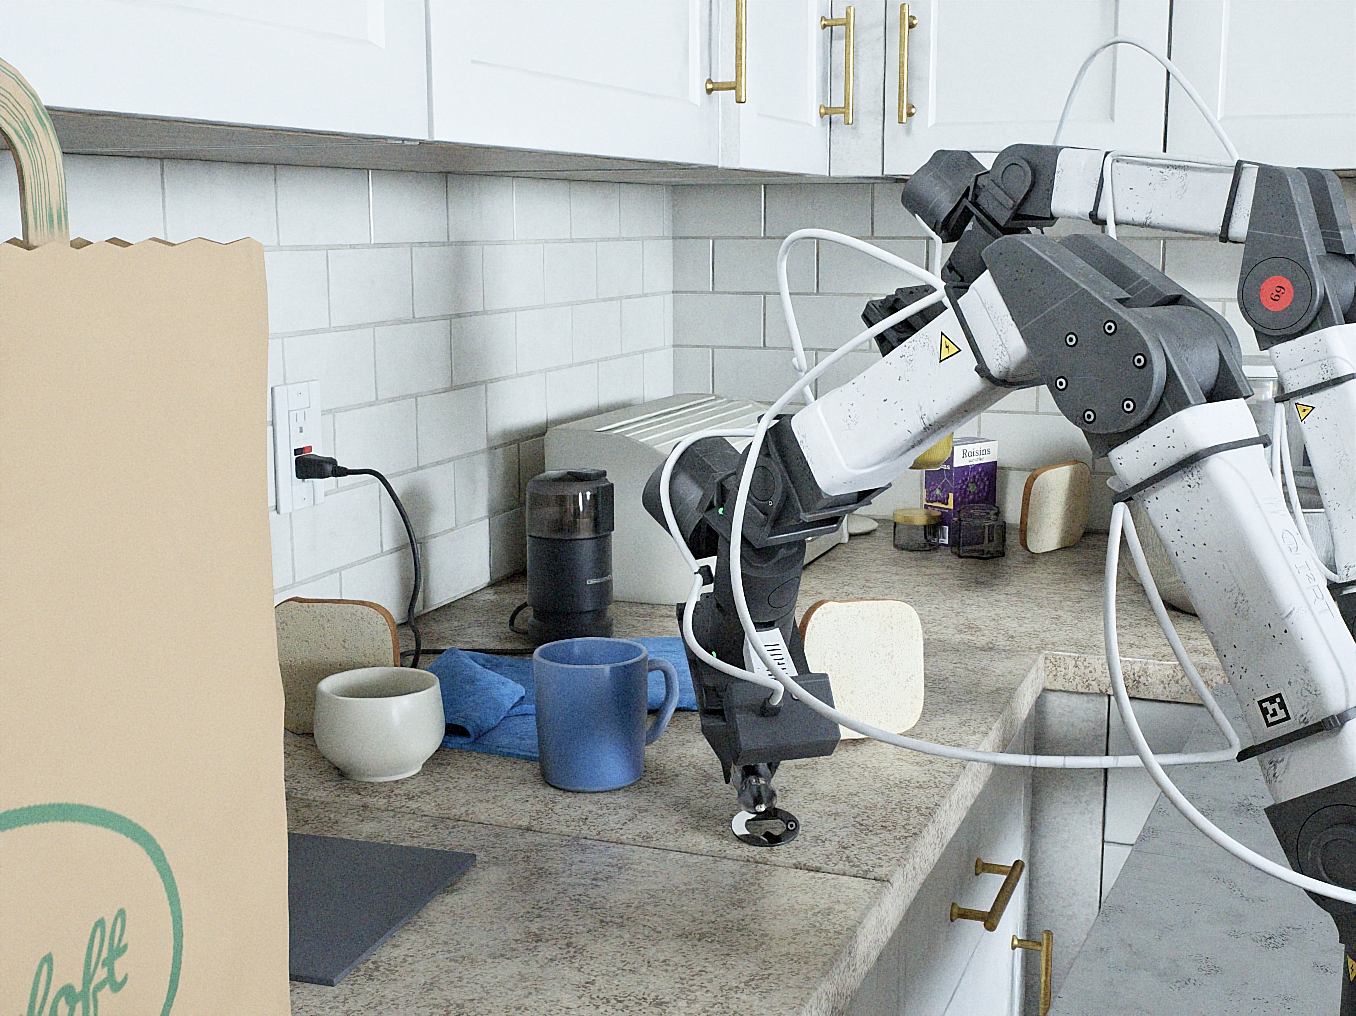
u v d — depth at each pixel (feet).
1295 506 4.081
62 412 1.198
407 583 5.562
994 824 4.647
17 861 1.190
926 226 4.808
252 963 1.512
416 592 4.852
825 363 3.177
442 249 5.645
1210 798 3.933
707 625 3.779
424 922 3.184
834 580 6.204
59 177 1.215
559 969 2.982
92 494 1.248
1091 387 2.755
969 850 4.309
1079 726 5.222
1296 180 3.992
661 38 4.691
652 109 4.593
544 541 5.139
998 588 6.063
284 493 4.834
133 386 1.283
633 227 7.181
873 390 3.177
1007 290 2.850
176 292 1.336
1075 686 5.178
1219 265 6.778
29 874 1.202
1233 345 2.852
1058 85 5.910
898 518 6.736
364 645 4.263
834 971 3.000
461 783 3.971
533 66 3.958
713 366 7.649
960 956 4.281
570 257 6.602
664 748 4.231
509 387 6.174
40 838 1.213
